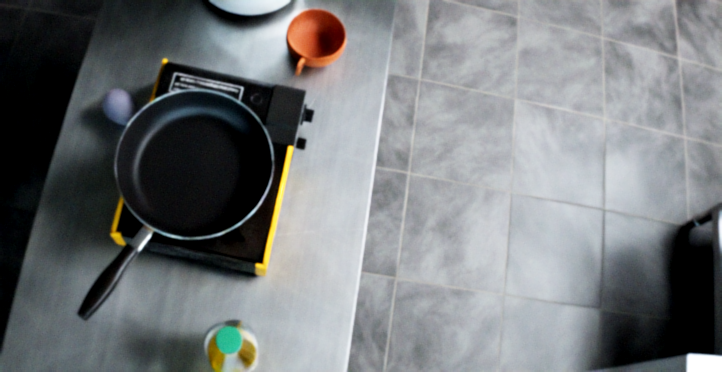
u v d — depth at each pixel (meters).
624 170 2.314
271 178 1.109
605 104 2.393
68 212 1.203
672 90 2.463
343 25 1.343
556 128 2.328
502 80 2.360
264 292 1.208
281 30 1.388
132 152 1.127
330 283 1.230
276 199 1.183
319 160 1.306
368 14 1.430
